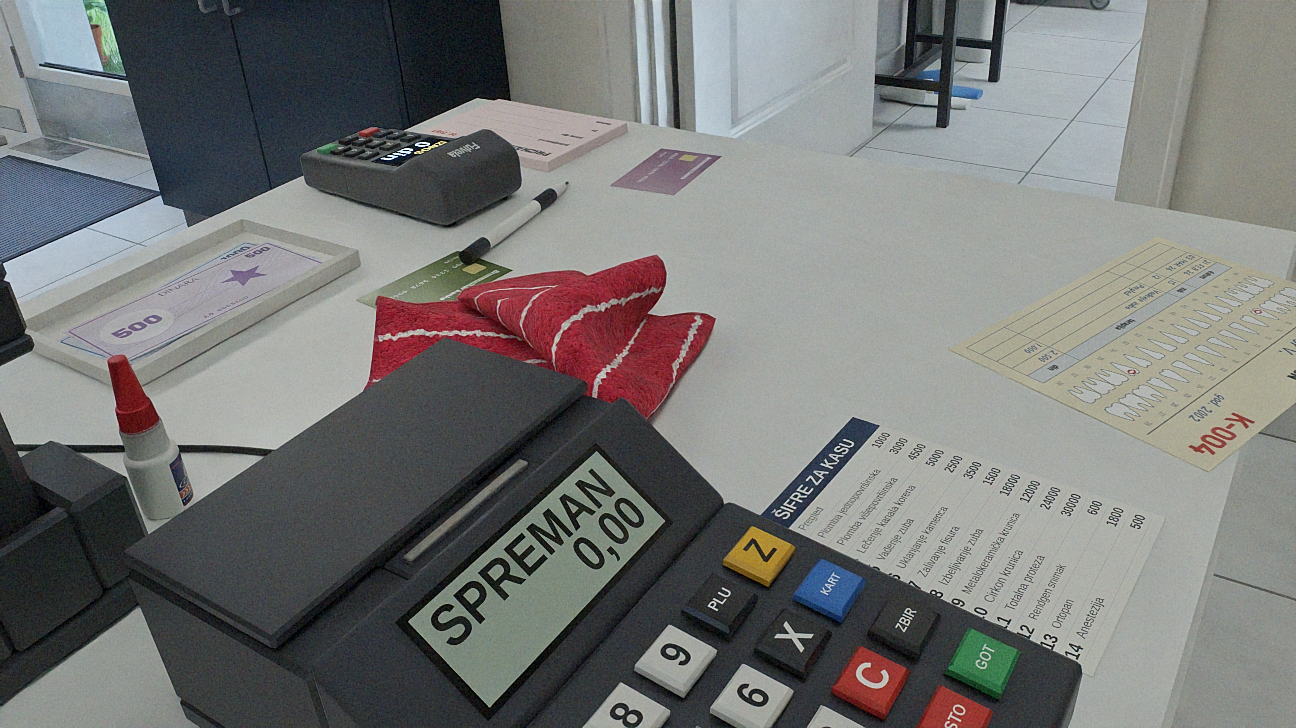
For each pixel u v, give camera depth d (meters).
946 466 0.490
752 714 0.317
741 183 0.797
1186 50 1.512
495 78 2.204
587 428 0.392
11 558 0.384
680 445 0.517
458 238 0.741
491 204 0.790
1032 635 0.398
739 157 0.844
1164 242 0.674
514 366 0.427
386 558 0.368
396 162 0.773
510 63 2.234
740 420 0.532
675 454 0.404
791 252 0.692
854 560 0.382
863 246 0.694
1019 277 0.646
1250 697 1.267
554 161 0.841
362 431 0.394
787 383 0.559
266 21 2.096
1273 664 1.308
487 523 0.350
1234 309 0.597
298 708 0.315
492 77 2.196
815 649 0.339
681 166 0.832
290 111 2.184
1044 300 0.618
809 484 0.484
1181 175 1.609
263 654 0.311
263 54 2.148
